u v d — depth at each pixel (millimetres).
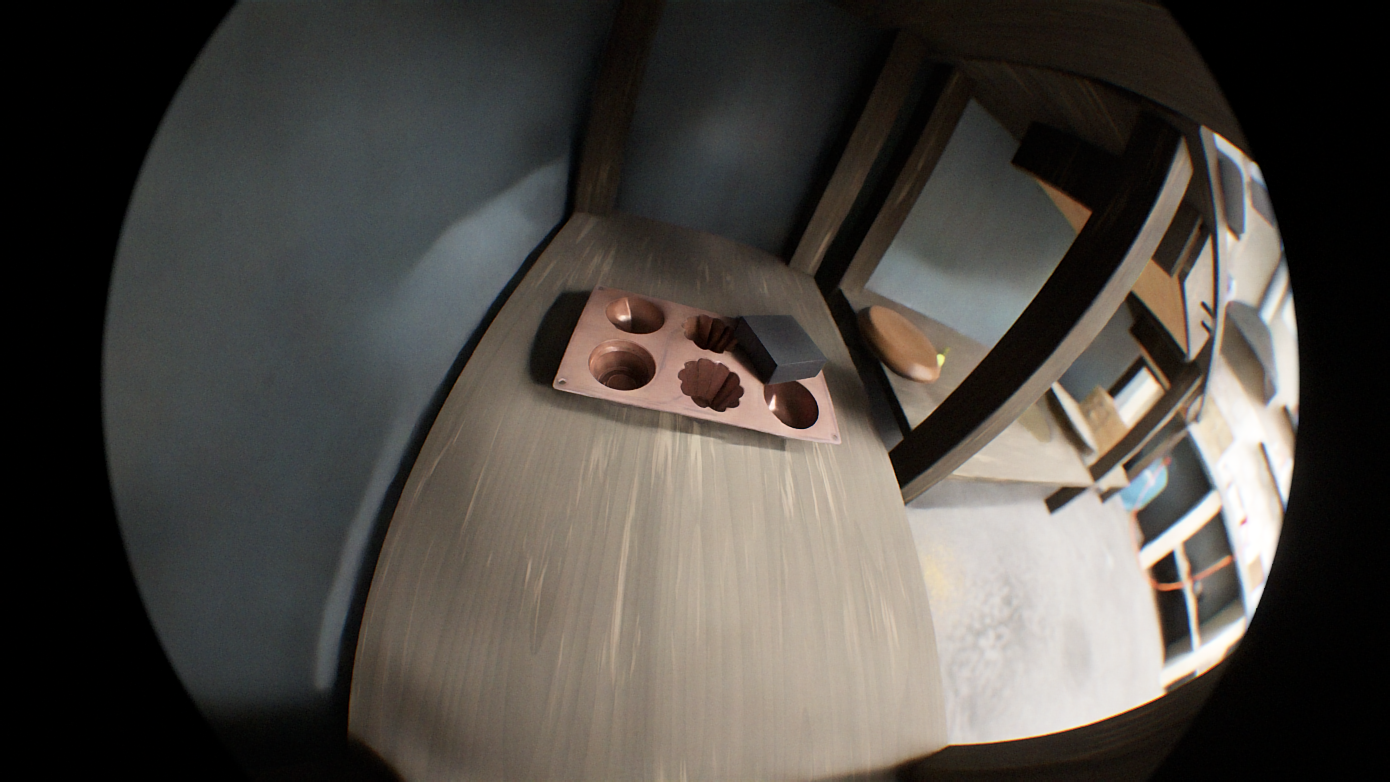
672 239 663
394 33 89
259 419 90
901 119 545
